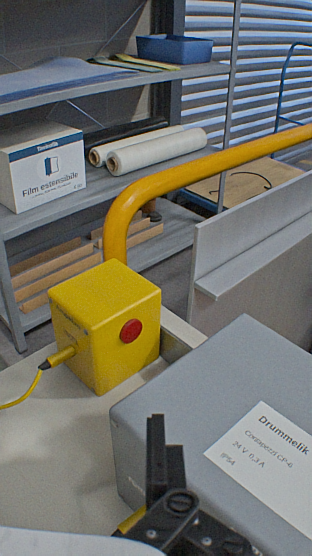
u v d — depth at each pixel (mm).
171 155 1793
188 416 241
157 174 596
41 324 1748
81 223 2200
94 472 332
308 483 204
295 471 210
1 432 357
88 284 387
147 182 581
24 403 385
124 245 596
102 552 97
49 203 1489
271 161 2784
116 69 1416
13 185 1361
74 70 1428
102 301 368
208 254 555
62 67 1457
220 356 279
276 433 231
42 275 1815
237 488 204
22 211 1434
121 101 2011
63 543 99
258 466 214
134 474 260
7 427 362
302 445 223
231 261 599
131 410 243
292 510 192
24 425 365
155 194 592
